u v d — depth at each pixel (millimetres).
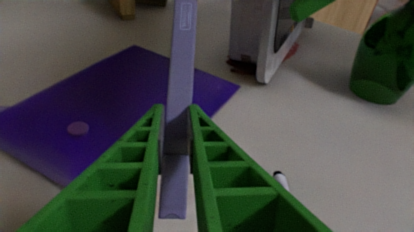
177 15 173
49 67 384
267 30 364
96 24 491
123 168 93
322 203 277
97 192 80
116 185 94
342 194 288
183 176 149
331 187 293
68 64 394
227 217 82
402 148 352
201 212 80
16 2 515
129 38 469
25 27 454
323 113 385
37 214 70
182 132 155
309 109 387
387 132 372
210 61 448
